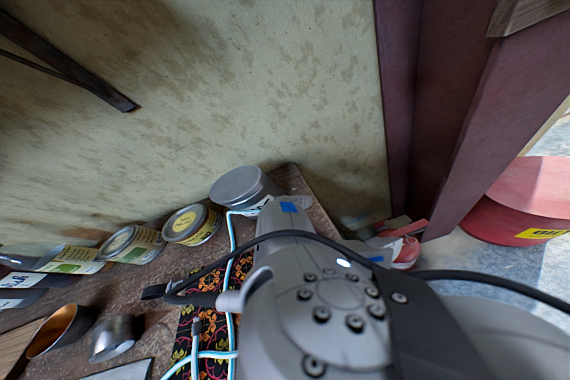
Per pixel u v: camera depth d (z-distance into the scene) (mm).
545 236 588
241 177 328
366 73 341
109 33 226
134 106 288
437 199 455
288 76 313
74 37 222
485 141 293
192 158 398
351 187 654
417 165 565
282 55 287
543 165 563
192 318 263
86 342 306
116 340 252
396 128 459
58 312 338
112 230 528
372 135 473
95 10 209
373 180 651
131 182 410
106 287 389
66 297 416
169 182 436
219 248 347
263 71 298
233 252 108
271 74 305
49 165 337
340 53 304
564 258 662
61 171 351
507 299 642
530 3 133
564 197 485
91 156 342
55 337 323
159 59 256
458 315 52
